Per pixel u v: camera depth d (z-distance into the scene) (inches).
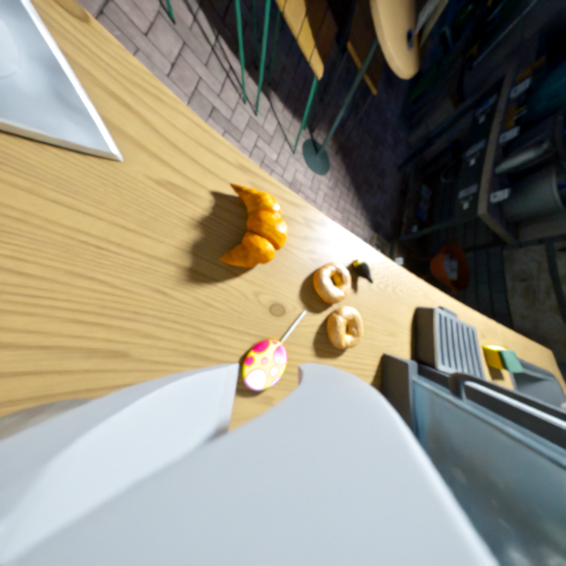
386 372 12.05
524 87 61.53
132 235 6.38
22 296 5.37
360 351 11.64
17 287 5.37
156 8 42.38
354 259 12.71
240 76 50.02
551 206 50.25
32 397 5.29
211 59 46.46
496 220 52.33
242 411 7.38
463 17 120.50
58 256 5.67
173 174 7.31
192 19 45.72
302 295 9.77
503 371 22.74
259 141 50.23
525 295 53.20
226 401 2.85
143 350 6.11
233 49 49.98
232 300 7.72
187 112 8.01
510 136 56.80
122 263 6.15
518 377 30.98
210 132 8.37
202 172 7.88
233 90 48.30
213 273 7.47
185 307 6.79
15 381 5.23
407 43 36.08
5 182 5.62
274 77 56.04
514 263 57.10
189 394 2.02
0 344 5.21
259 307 8.33
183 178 7.46
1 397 5.17
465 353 16.11
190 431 2.06
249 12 54.06
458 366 14.84
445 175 90.30
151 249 6.55
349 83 76.37
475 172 57.25
